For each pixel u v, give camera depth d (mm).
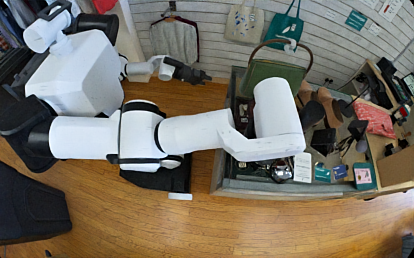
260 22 1055
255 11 980
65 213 1005
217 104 1722
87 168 1316
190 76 750
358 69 1144
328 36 994
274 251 999
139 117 253
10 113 152
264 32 1170
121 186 1260
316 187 441
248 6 997
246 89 569
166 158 803
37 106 193
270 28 1087
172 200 1229
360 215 1054
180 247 1033
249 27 1125
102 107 360
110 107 416
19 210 495
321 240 997
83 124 231
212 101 1741
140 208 1178
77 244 928
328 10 794
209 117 237
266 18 1046
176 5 1062
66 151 212
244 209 1198
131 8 1085
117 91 449
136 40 1376
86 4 627
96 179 1270
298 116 200
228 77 1771
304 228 1079
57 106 252
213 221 1150
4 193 420
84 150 226
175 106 1699
